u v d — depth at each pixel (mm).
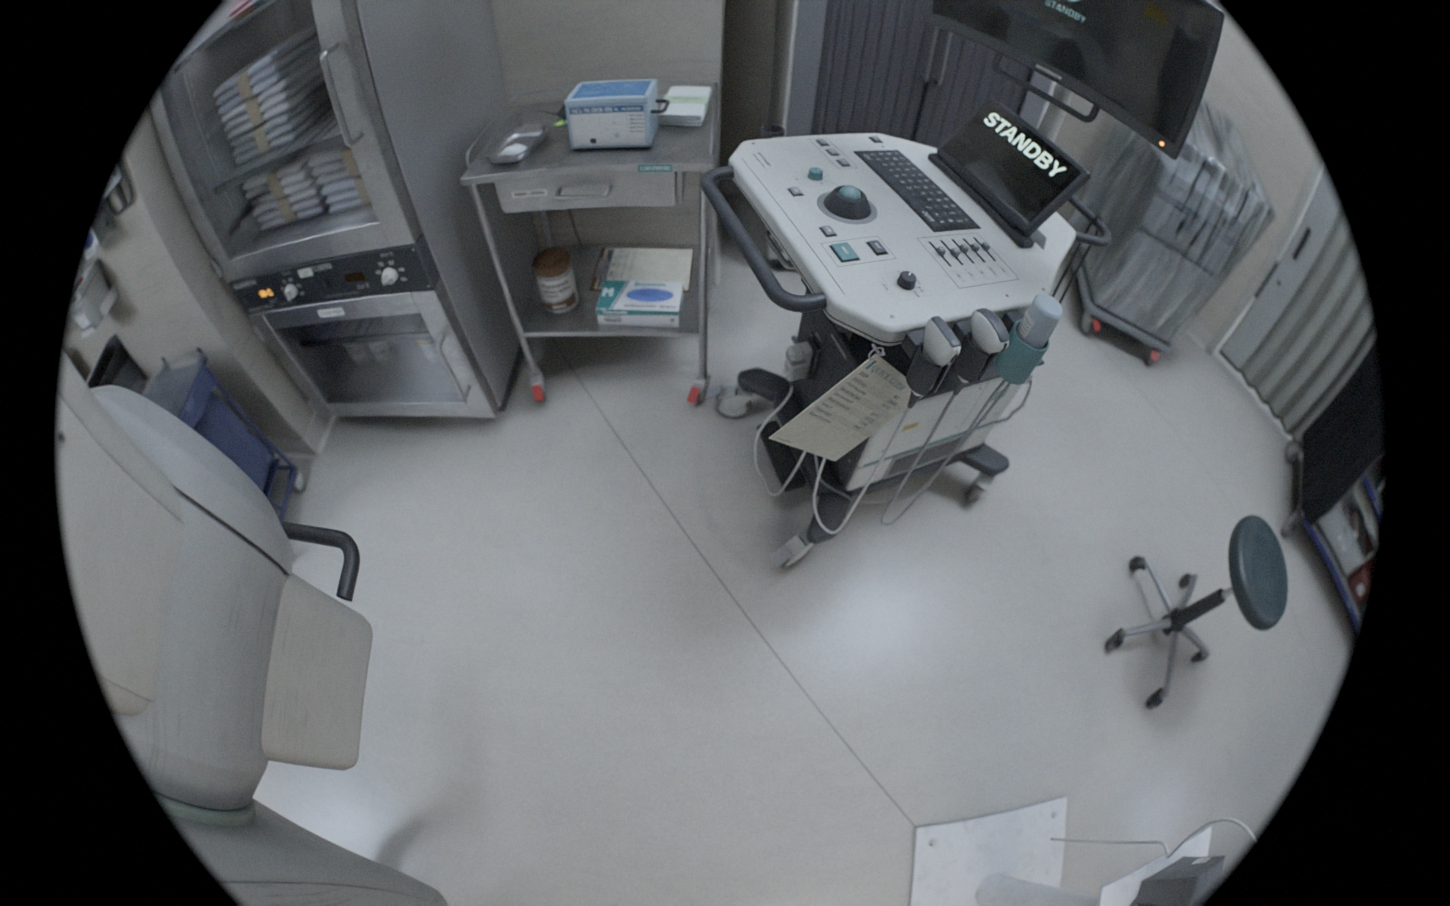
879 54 1326
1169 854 445
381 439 1682
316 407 1540
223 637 324
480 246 1364
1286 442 1826
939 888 979
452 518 1540
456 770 1141
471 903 924
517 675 1305
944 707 1280
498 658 1325
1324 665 1077
